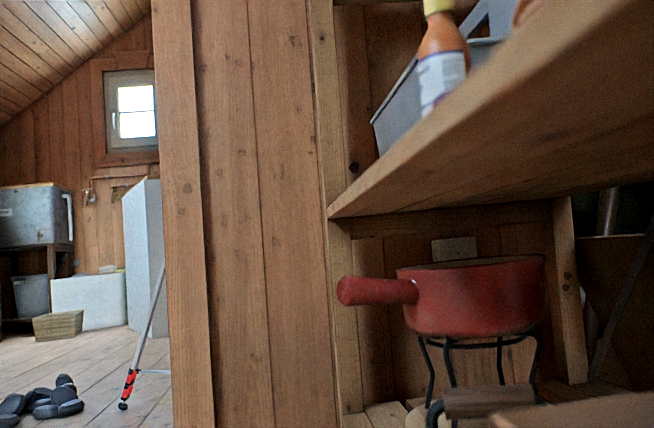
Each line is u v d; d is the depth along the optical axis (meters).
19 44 3.564
